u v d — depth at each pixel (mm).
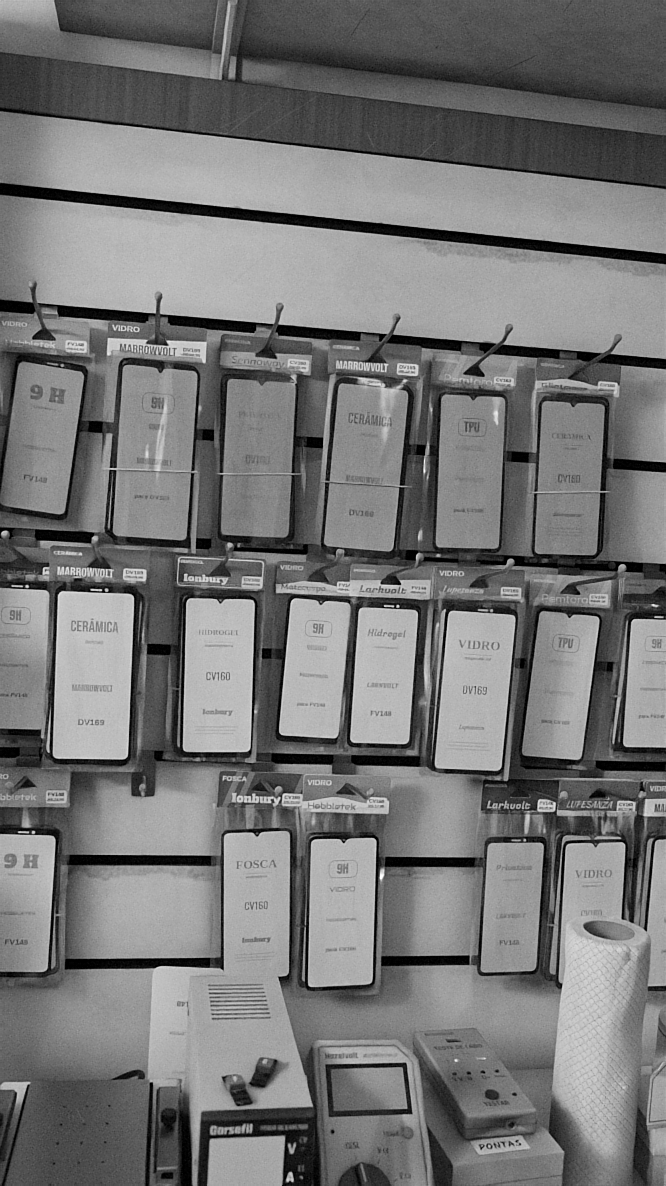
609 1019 885
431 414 1041
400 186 1017
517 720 1082
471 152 1022
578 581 1046
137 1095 893
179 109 976
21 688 992
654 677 1083
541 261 1045
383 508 1012
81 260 977
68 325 968
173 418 976
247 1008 886
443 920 1088
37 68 954
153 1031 980
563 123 1034
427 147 1015
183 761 1032
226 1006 944
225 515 1003
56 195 985
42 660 993
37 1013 1029
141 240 984
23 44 970
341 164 1007
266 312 1007
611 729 1089
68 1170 789
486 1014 1104
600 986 885
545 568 1073
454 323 1037
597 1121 892
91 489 995
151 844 1033
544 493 1038
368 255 1018
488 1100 872
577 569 1076
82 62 960
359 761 1077
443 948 1090
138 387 969
